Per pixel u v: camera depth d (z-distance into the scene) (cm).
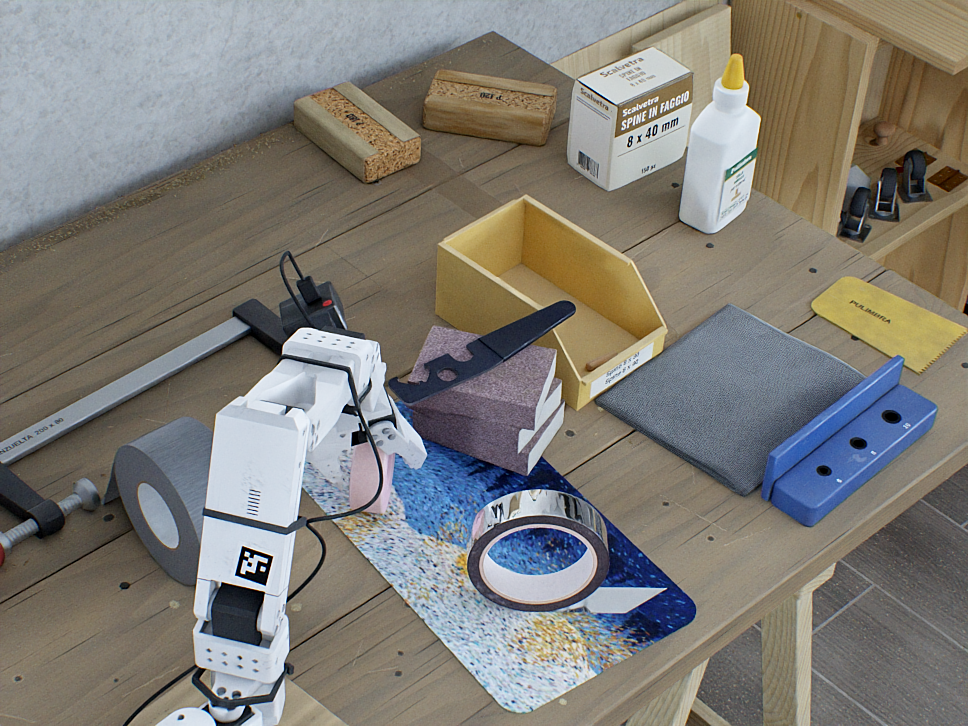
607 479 148.4
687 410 153.9
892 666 239.8
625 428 152.9
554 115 186.2
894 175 251.7
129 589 137.6
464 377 144.6
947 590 250.0
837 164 229.7
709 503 147.0
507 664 133.8
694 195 171.0
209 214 171.6
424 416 149.0
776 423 152.5
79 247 167.2
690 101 177.5
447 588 138.9
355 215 172.5
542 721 130.4
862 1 221.7
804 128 231.2
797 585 143.7
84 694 130.3
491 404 143.9
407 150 176.8
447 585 139.1
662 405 154.2
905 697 236.1
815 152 231.6
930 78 262.6
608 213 174.5
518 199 162.9
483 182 177.3
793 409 153.7
